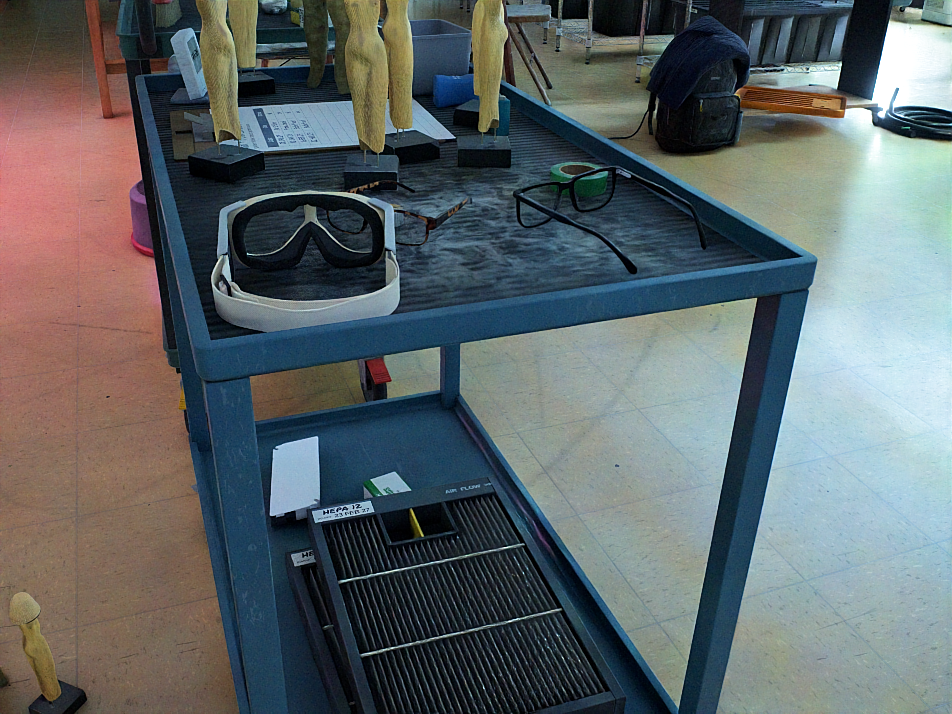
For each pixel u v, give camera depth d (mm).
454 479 1544
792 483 1888
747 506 865
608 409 2128
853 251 3028
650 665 1454
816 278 2823
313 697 1138
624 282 700
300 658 1193
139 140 1667
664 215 898
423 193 940
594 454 1967
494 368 2287
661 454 1972
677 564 1665
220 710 1359
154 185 1361
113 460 1910
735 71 3897
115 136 4058
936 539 1737
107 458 1916
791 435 2047
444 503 1326
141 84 1259
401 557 1260
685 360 2343
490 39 959
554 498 1830
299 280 745
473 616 1142
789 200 3470
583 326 2500
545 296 675
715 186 3596
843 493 1861
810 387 2236
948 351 2417
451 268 772
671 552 1694
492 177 991
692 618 1546
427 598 1179
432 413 1724
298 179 973
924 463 1959
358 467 1568
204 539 1698
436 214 886
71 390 2152
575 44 6264
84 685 1392
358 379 2226
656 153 3980
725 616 934
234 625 1240
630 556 1682
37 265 2791
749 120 4532
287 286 734
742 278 727
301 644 1215
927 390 2234
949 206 3459
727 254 813
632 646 1192
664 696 1120
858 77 4551
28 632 1257
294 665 1183
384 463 1580
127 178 3542
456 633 1108
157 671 1421
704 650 959
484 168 1019
